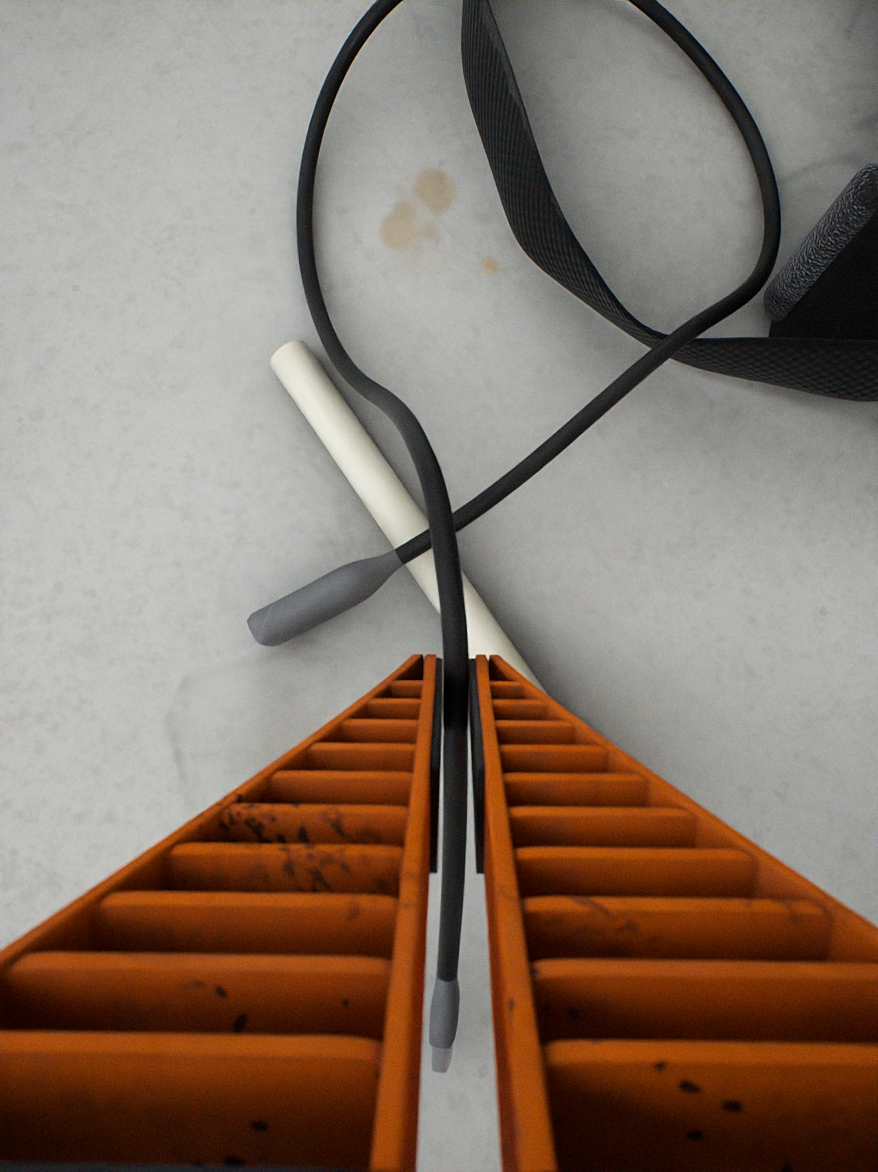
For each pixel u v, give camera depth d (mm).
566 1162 61
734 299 219
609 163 256
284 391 236
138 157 248
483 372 240
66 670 217
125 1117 61
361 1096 60
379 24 261
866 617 231
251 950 78
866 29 271
